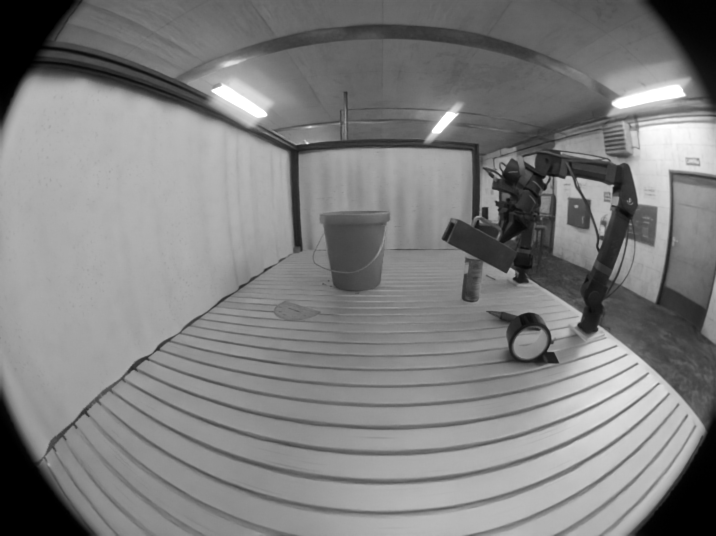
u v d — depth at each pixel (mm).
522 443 229
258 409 333
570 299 2441
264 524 139
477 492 176
